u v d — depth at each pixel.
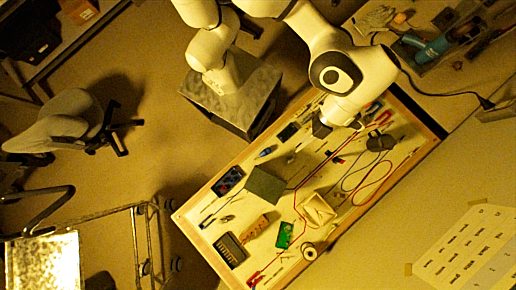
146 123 1.830
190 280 1.692
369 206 0.886
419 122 0.889
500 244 0.424
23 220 1.811
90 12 1.684
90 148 1.475
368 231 0.782
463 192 0.601
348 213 0.871
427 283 0.469
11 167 1.520
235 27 0.685
